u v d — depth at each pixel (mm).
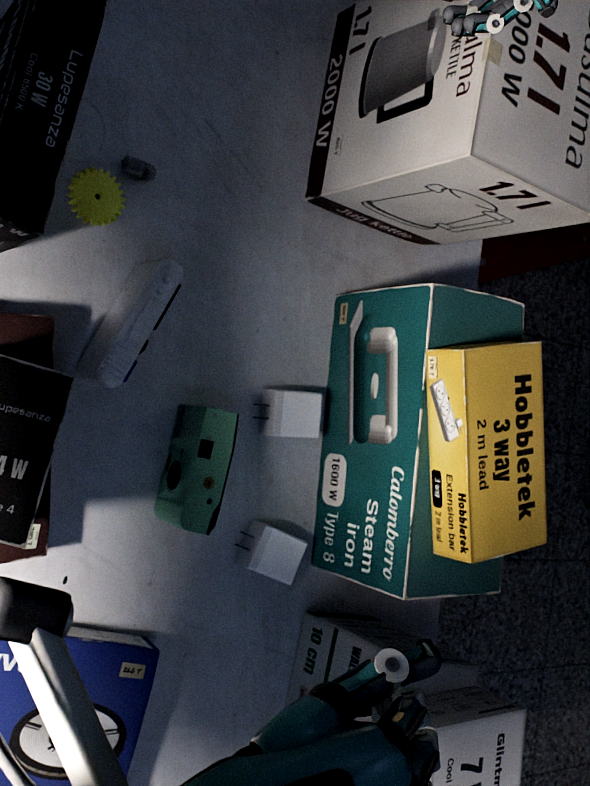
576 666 2298
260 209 788
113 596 724
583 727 2329
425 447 721
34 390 542
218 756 791
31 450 543
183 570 761
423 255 907
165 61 727
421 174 678
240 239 778
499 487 706
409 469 723
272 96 790
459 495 695
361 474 780
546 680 2228
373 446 768
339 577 863
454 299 732
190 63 741
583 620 2306
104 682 683
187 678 769
